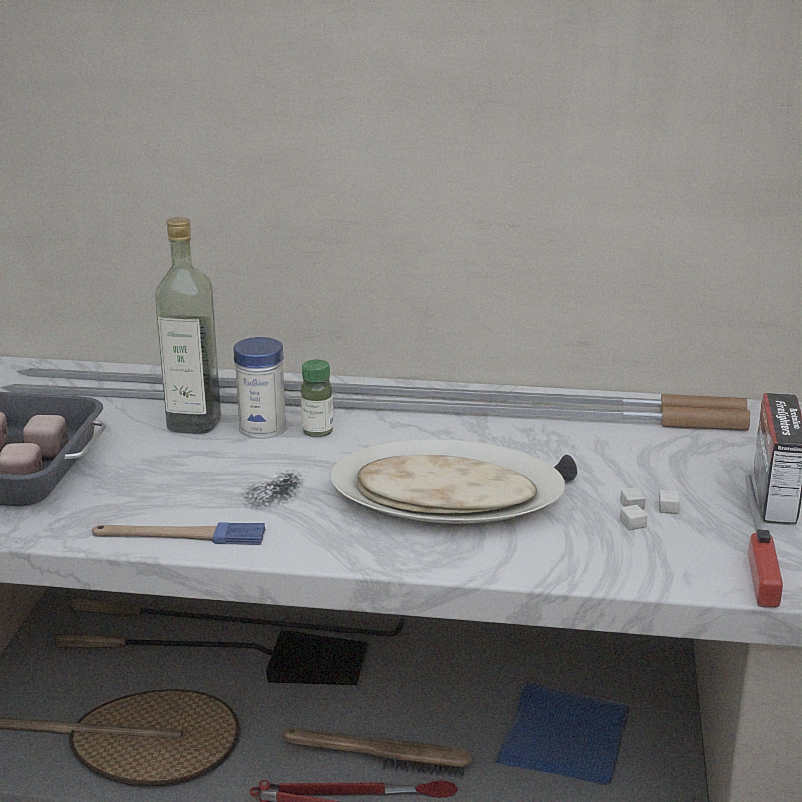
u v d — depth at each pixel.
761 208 1.797
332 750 1.855
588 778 1.796
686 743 1.867
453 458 1.684
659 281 1.863
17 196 1.950
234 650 2.072
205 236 1.934
